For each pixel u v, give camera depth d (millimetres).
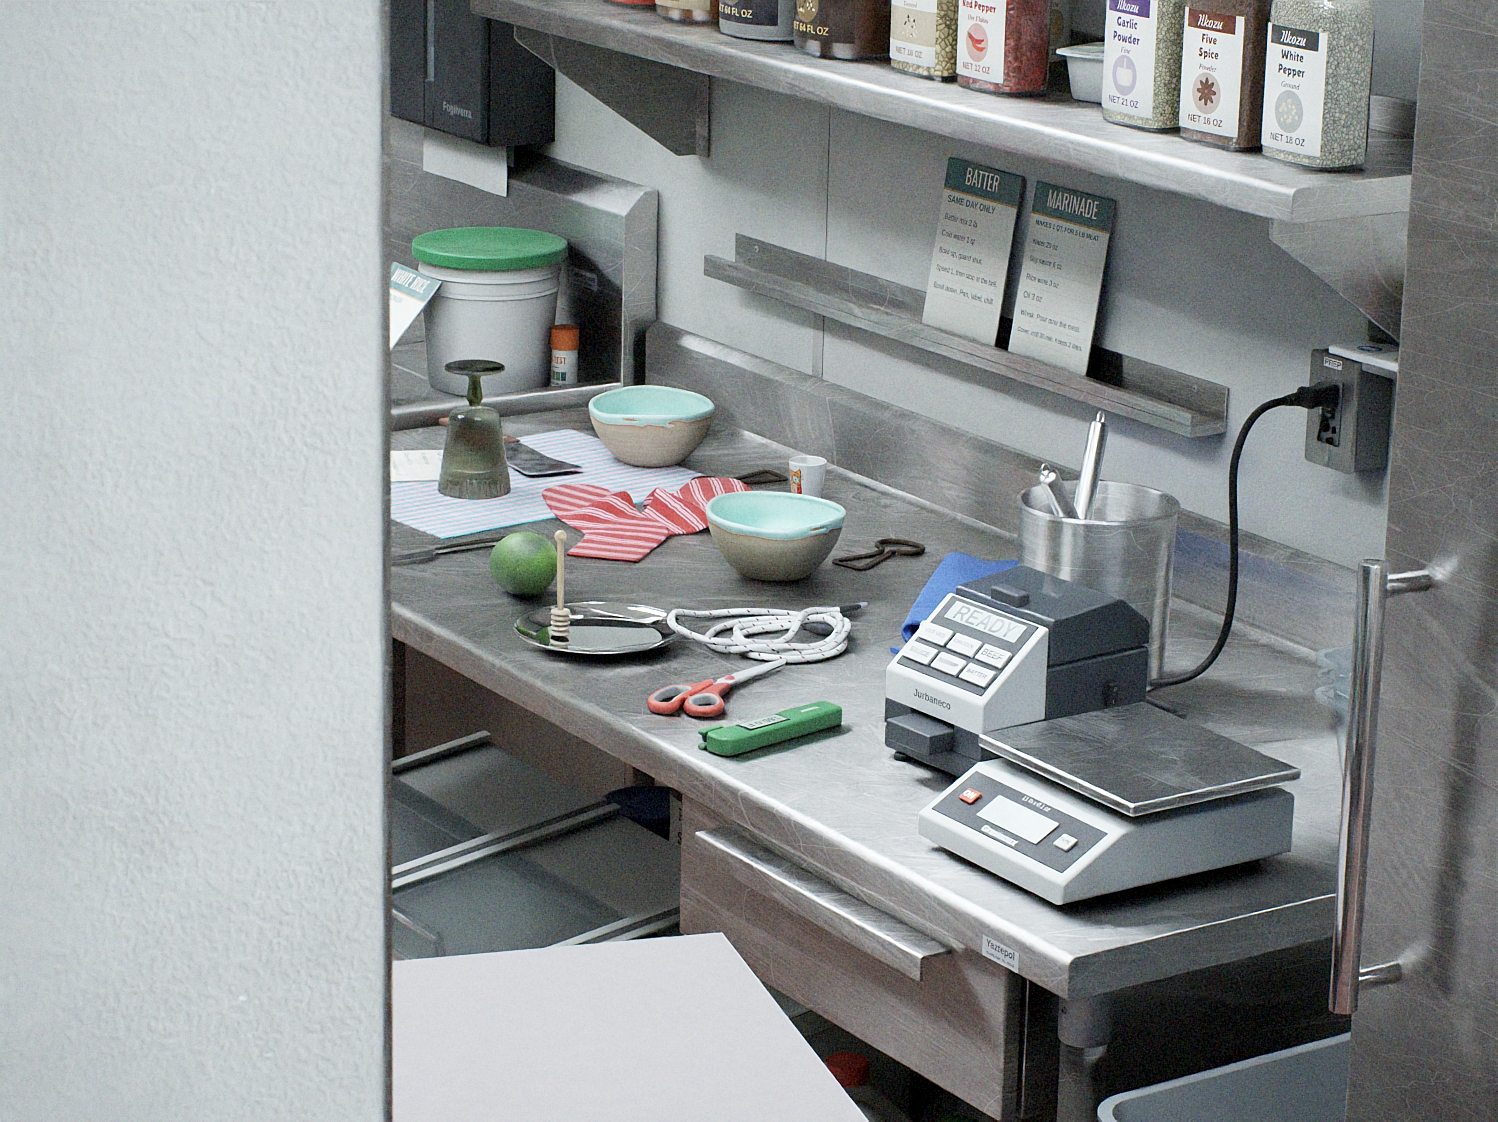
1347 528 3927
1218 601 4068
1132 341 4180
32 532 1296
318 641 1369
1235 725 3737
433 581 4153
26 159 1262
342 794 1390
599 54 4743
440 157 5308
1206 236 4052
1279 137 3584
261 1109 1404
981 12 3943
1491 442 2675
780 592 4143
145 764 1342
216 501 1332
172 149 1290
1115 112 3785
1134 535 3764
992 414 4413
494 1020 3085
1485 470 2684
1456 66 2655
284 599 1357
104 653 1322
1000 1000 3269
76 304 1285
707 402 4673
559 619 3950
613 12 4490
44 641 1308
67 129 1267
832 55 4199
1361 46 3537
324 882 1395
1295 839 3427
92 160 1275
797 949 3530
